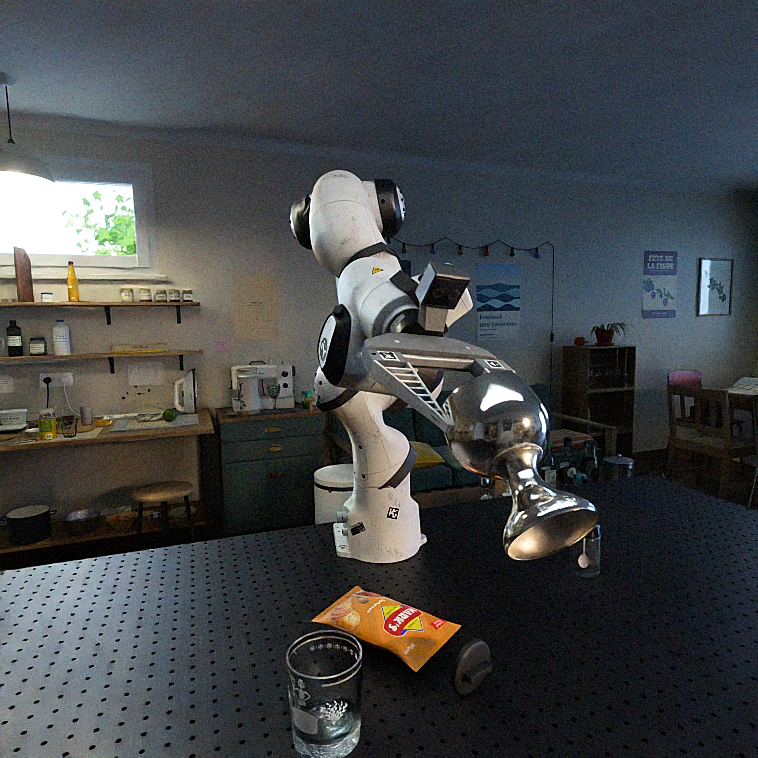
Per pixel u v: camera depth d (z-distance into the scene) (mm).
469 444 413
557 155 3811
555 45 2271
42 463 3140
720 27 2150
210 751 551
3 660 707
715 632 743
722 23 2120
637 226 4552
